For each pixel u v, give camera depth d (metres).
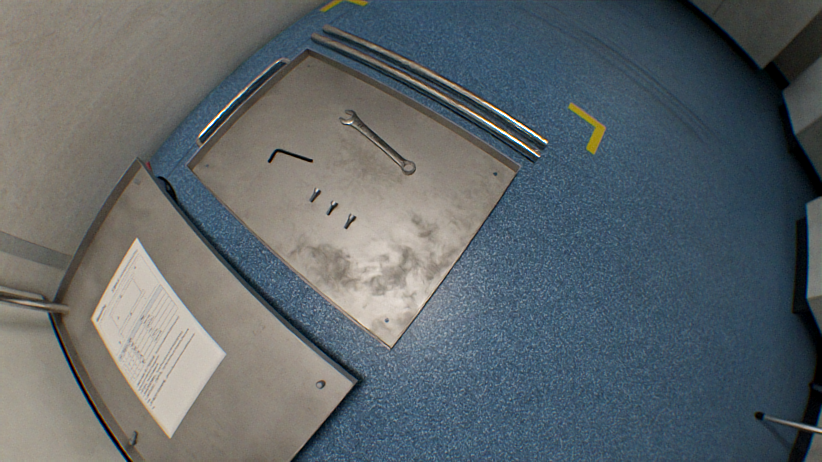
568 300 0.523
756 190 0.605
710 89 0.723
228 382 0.369
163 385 0.361
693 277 0.529
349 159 0.596
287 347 0.386
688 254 0.545
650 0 0.887
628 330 0.503
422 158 0.597
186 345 0.381
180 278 0.410
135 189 0.456
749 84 0.786
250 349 0.384
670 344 0.490
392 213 0.565
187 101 0.618
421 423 0.466
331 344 0.504
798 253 0.527
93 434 0.311
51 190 0.373
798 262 0.516
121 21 0.331
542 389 0.479
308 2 0.717
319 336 0.507
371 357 0.498
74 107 0.345
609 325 0.507
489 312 0.519
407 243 0.550
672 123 0.653
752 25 0.645
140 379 0.360
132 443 0.315
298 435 0.352
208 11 0.494
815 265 0.397
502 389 0.481
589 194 0.582
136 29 0.374
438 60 0.679
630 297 0.521
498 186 0.581
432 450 0.452
